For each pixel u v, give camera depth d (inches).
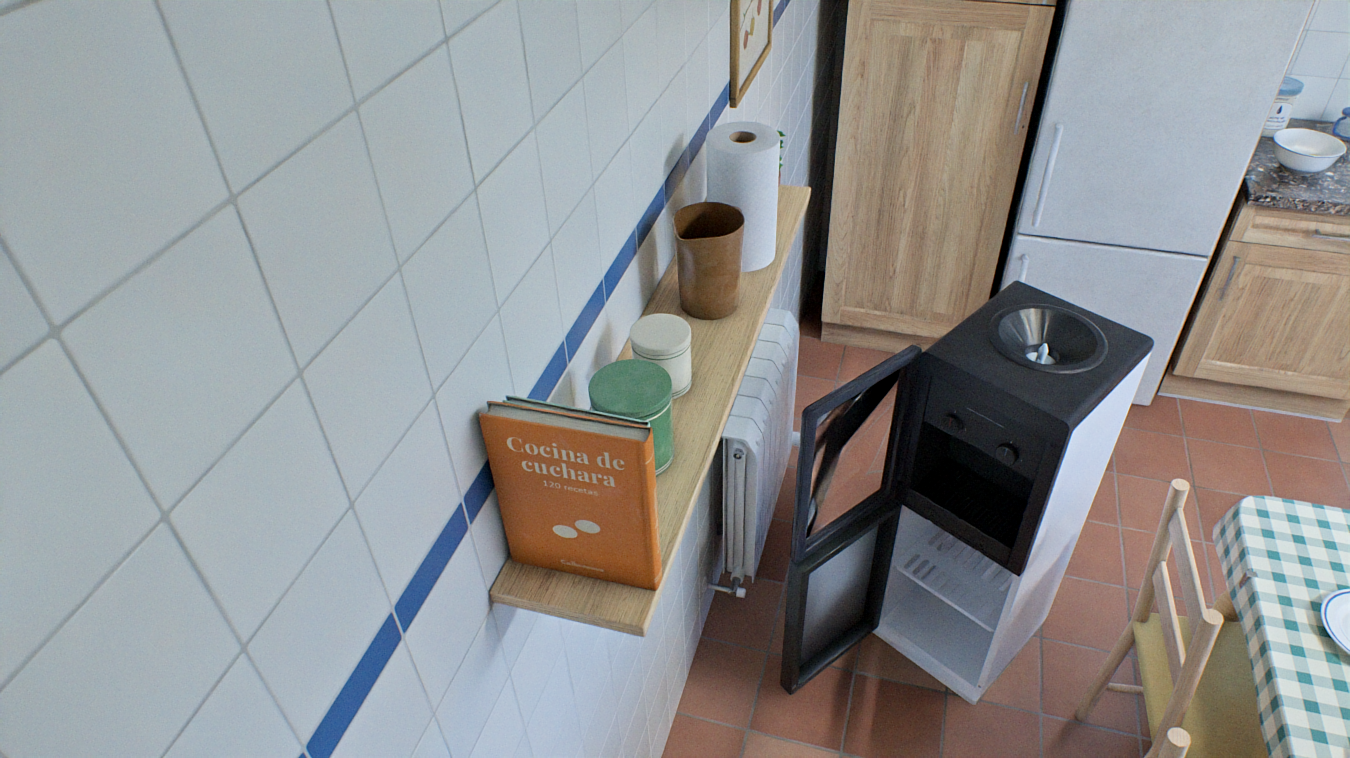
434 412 35.66
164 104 20.91
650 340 51.78
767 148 58.63
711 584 100.53
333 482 29.86
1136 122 105.62
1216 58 98.98
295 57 24.83
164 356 22.14
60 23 18.16
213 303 23.42
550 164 42.46
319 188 26.73
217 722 26.21
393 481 33.51
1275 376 124.15
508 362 41.58
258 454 26.06
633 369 47.93
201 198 22.45
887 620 103.60
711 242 55.44
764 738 94.76
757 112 87.04
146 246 21.09
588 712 64.12
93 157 19.37
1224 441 126.28
